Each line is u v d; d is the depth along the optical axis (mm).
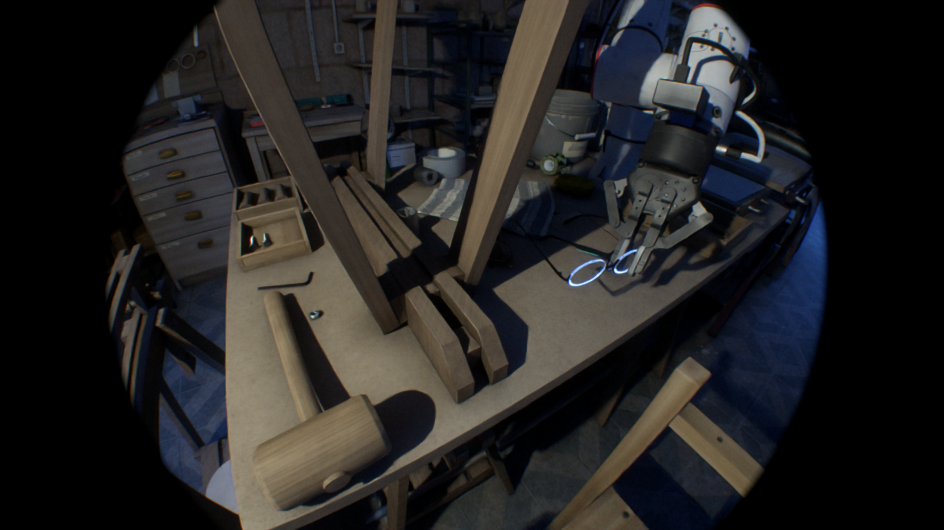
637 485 964
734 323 1575
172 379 1209
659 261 554
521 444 1090
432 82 2433
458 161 830
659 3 405
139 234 1658
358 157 2384
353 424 249
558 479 992
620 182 372
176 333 616
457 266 434
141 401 430
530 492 960
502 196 353
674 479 969
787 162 1207
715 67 276
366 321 422
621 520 517
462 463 894
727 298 1430
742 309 1664
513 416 1177
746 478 288
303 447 230
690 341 1479
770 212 764
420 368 365
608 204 374
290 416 309
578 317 438
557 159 851
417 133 2598
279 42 1772
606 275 517
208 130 1365
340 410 259
